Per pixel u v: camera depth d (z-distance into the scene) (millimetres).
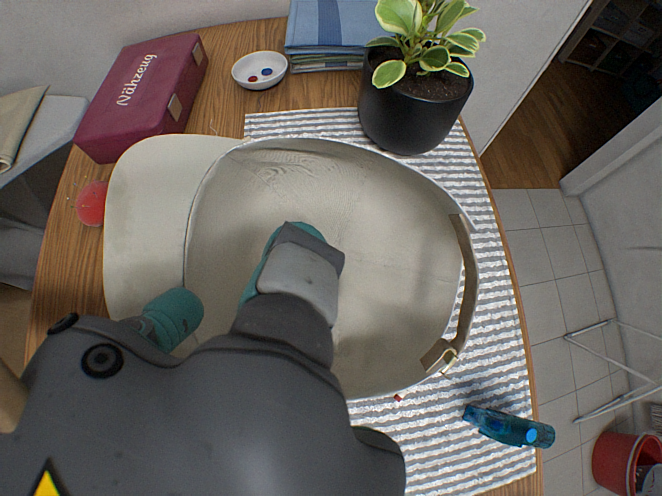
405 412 236
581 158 1520
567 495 814
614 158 1003
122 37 430
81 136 277
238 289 239
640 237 988
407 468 215
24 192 827
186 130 353
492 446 220
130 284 174
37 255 1124
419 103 233
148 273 175
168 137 156
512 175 1424
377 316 257
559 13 423
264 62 387
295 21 365
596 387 1002
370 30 363
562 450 902
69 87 495
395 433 229
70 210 307
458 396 241
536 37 495
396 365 203
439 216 203
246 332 51
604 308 1150
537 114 1640
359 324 259
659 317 869
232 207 220
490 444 221
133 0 366
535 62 567
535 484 203
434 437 226
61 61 426
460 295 277
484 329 264
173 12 414
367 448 53
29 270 1060
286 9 455
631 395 966
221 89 382
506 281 283
